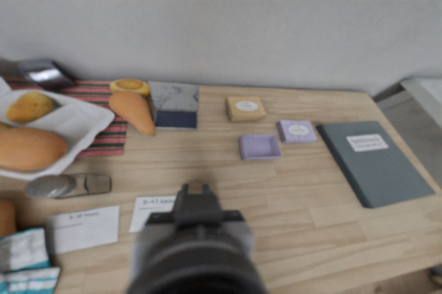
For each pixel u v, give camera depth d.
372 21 0.263
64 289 0.182
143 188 0.247
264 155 0.311
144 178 0.254
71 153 0.222
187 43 0.273
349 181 0.311
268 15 0.239
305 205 0.278
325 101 0.425
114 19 0.225
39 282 0.175
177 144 0.292
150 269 0.062
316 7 0.233
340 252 0.251
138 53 0.285
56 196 0.157
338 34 0.282
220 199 0.258
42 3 0.200
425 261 0.267
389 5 0.240
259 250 0.233
